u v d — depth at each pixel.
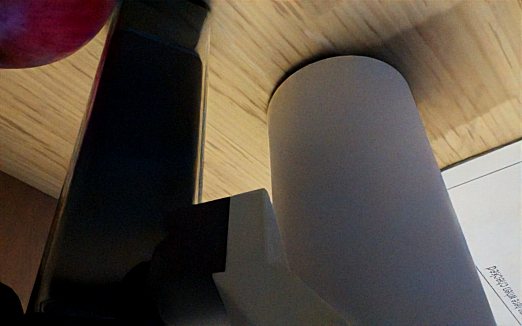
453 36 0.134
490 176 0.184
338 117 0.119
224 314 0.055
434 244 0.096
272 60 0.138
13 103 0.148
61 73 0.139
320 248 0.100
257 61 0.138
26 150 0.165
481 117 0.160
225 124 0.159
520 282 0.263
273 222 0.064
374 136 0.114
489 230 0.217
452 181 0.186
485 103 0.155
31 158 0.169
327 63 0.133
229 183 0.184
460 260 0.097
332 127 0.118
